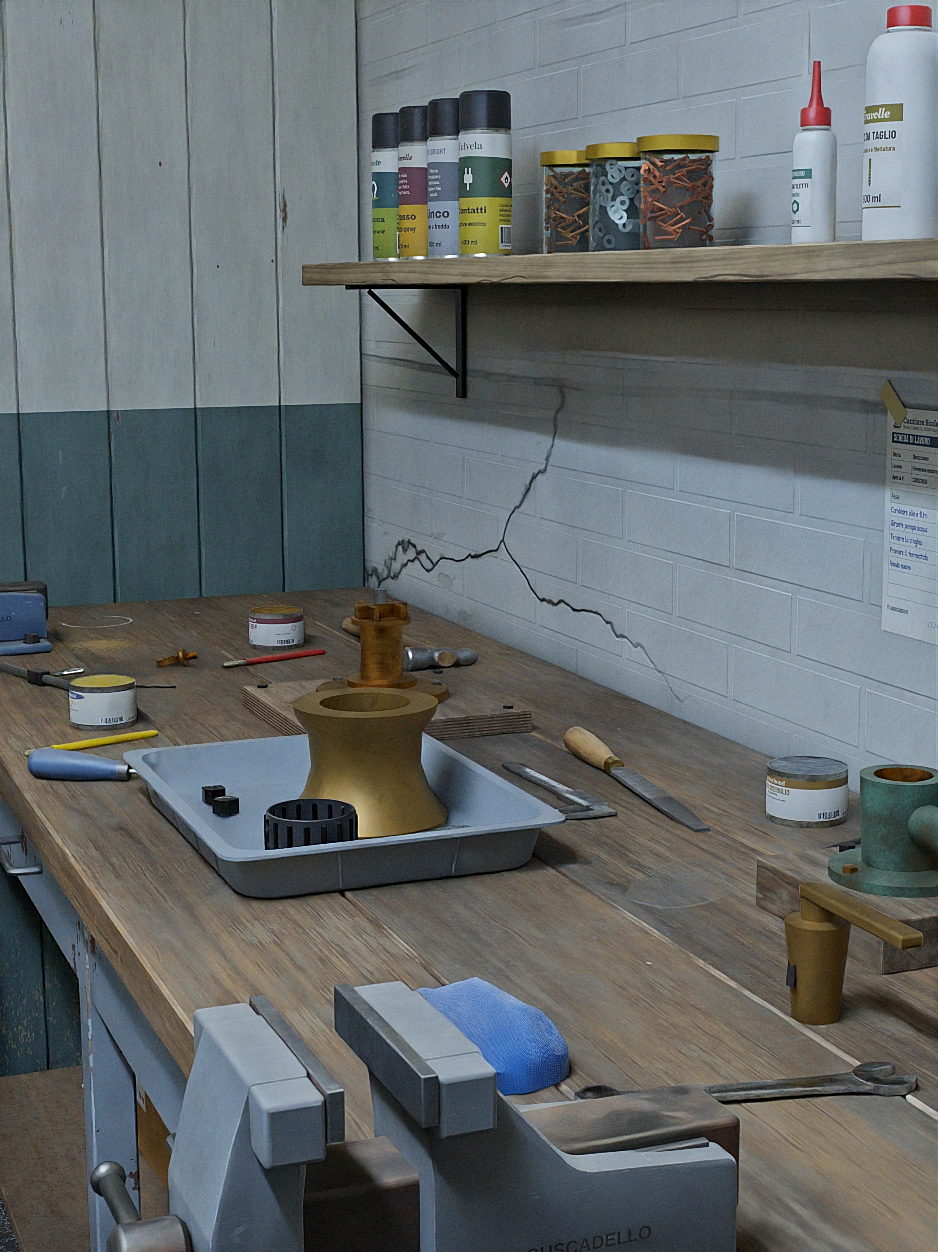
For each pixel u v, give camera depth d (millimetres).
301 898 1599
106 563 3126
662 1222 938
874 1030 1308
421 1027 913
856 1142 1137
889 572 1852
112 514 3122
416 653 2531
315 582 3262
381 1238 903
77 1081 3051
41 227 3009
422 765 1948
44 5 2960
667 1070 1244
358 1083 1226
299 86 3124
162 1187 2689
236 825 1810
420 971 1427
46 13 2963
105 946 1589
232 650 2694
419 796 1774
